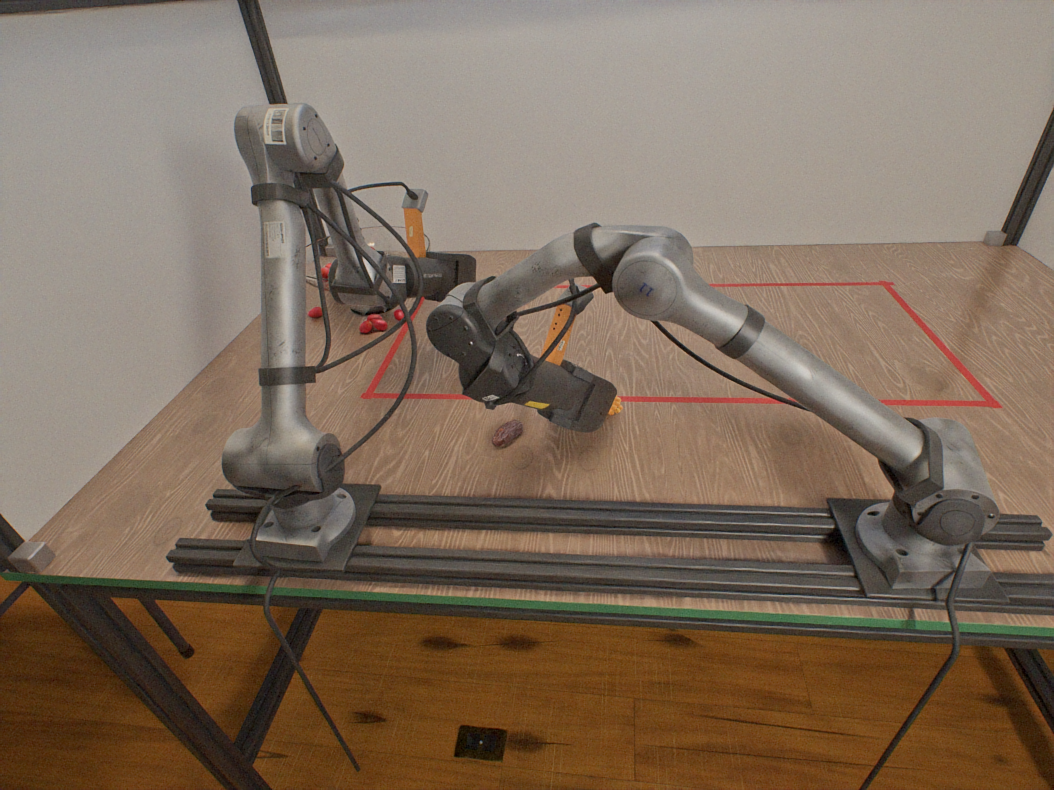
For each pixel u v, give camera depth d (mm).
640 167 1303
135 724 1412
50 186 775
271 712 1224
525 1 1138
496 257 1420
